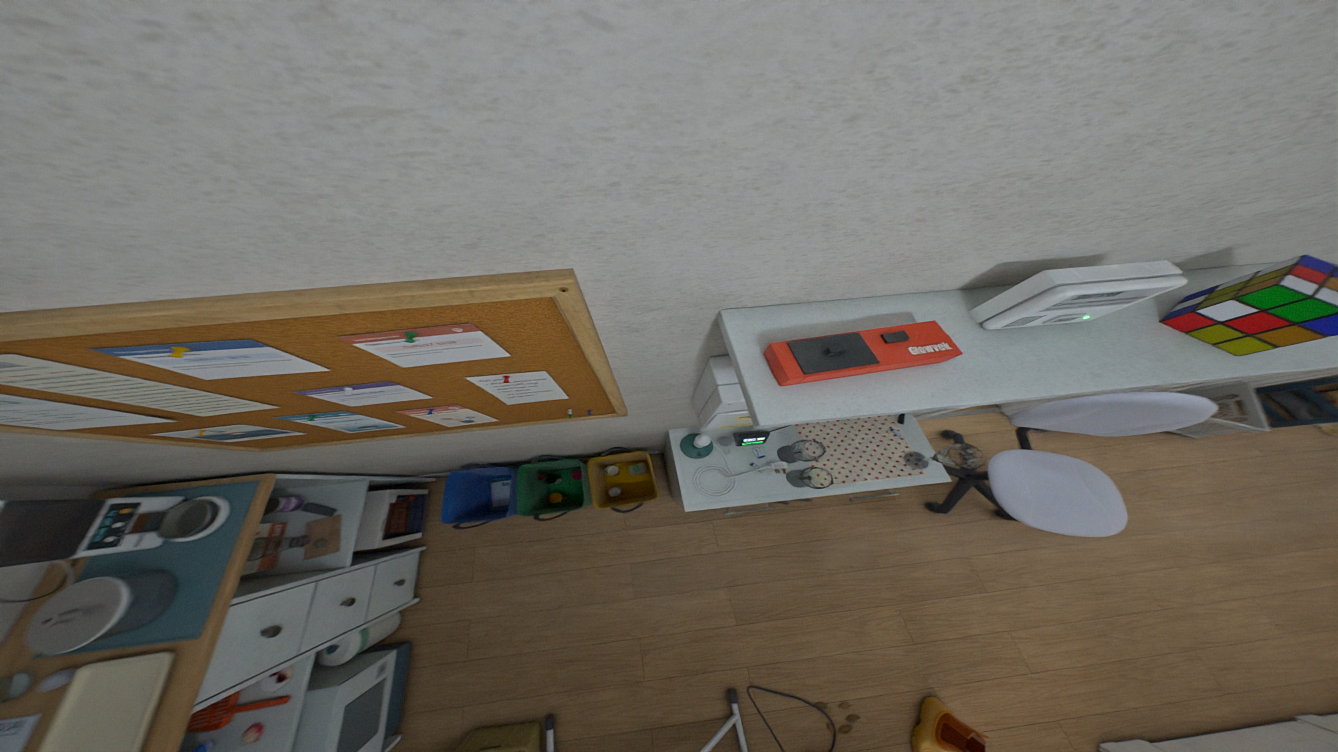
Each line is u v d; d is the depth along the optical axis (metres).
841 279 0.325
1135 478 1.816
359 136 0.157
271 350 0.320
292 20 0.119
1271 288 0.283
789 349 0.301
